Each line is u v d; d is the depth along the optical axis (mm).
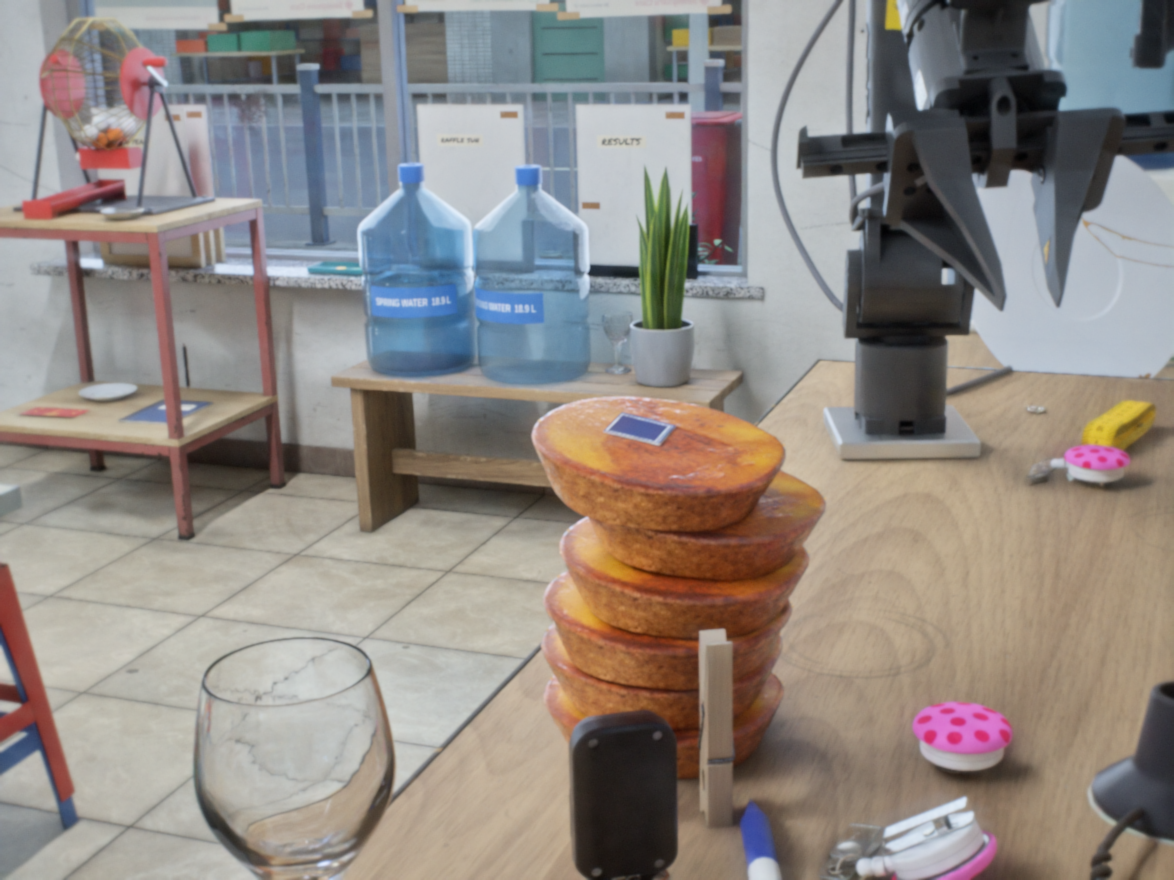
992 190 1878
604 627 596
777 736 646
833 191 3663
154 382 4488
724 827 577
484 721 666
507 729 659
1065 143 652
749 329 3825
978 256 645
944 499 937
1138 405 1061
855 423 1056
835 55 3579
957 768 603
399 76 4115
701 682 570
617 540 592
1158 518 894
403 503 4022
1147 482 958
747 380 3862
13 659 2411
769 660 620
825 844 564
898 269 978
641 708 599
